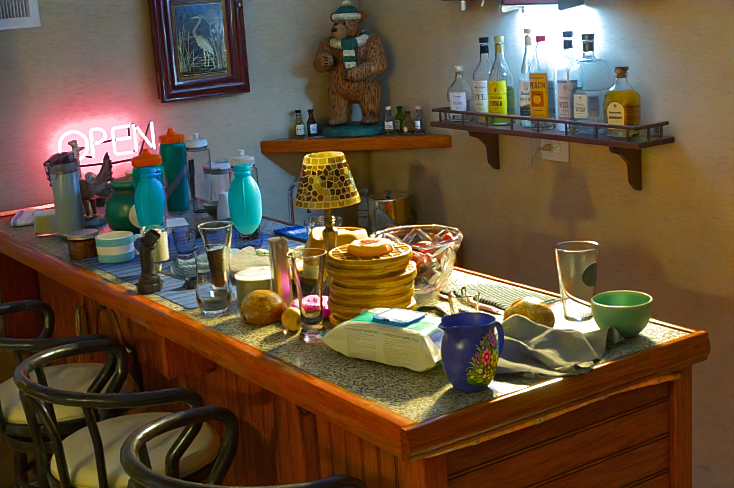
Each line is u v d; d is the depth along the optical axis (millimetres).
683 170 3362
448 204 4337
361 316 2217
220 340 2363
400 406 1942
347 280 2348
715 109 3226
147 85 4148
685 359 2168
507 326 2183
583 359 2084
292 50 4455
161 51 4089
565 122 3522
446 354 1969
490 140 4007
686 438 2279
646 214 3515
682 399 2254
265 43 4386
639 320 2174
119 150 4127
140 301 2702
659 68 3367
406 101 4440
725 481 3443
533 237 3969
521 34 3832
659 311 3542
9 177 3922
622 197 3585
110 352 2727
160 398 2317
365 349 2159
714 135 3245
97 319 3415
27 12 3868
